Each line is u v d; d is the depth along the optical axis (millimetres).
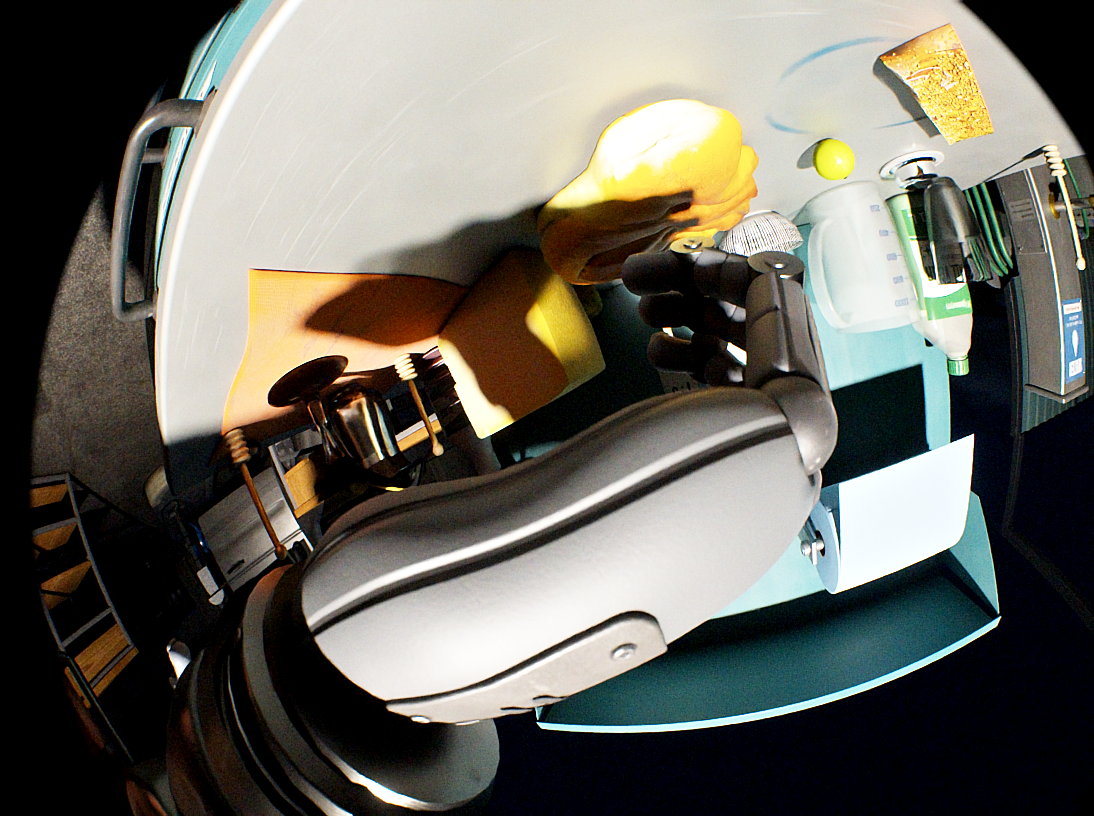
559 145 102
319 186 57
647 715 526
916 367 358
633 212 124
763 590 578
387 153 63
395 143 61
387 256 124
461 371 288
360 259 111
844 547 335
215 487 2124
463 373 287
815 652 495
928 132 73
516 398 253
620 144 98
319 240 80
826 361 405
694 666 615
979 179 107
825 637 516
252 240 53
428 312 225
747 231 260
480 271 205
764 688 477
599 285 403
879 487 297
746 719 428
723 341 90
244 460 160
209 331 66
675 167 99
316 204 63
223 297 60
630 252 162
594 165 111
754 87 75
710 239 66
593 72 63
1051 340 190
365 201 79
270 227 55
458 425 452
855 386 404
